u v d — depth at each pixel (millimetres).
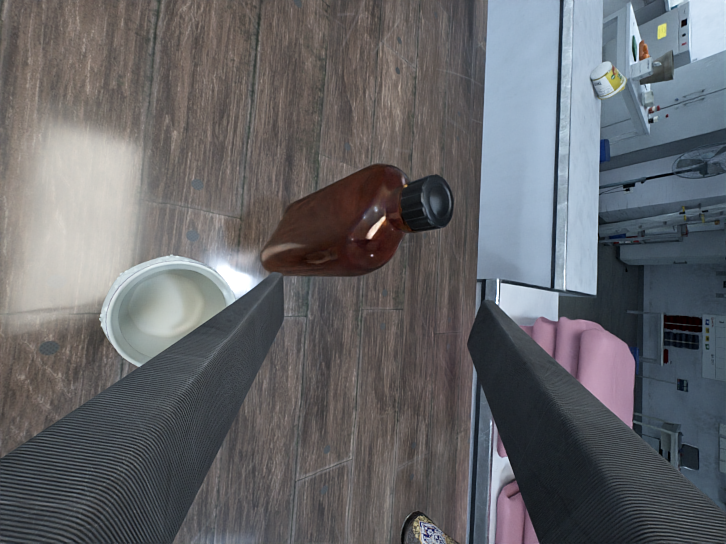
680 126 3295
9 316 201
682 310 6428
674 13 3381
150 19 252
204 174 278
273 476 321
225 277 290
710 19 3491
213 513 283
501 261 1082
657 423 6559
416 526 435
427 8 495
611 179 4089
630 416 620
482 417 626
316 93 357
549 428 54
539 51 1048
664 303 6657
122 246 240
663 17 3453
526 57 1084
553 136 983
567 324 574
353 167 393
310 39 351
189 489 51
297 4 341
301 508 342
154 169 253
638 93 2683
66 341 219
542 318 630
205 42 279
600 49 1202
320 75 360
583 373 502
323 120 363
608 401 496
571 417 51
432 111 503
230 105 293
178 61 265
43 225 212
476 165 595
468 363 574
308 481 348
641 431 6743
